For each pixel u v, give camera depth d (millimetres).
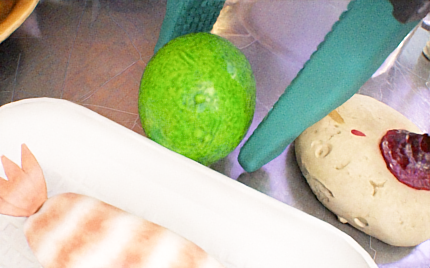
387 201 112
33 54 162
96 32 180
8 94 142
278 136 104
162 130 109
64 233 78
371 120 132
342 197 116
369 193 113
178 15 117
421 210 111
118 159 116
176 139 108
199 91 104
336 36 78
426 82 199
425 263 116
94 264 72
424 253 119
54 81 151
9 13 137
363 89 180
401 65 206
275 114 101
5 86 145
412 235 109
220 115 106
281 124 100
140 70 163
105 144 117
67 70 157
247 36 196
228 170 133
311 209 126
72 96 146
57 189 112
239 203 107
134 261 76
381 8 68
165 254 78
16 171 90
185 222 109
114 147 116
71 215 81
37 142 117
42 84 149
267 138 107
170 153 111
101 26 184
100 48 171
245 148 115
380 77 192
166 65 107
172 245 81
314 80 87
